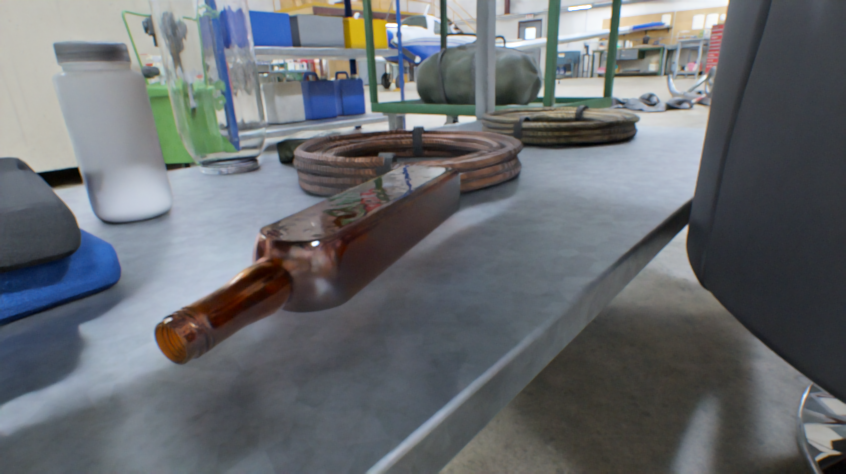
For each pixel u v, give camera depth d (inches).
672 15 549.82
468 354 8.56
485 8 45.48
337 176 19.38
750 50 11.03
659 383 21.60
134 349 9.15
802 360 9.28
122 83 16.14
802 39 9.04
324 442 6.63
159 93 63.23
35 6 61.15
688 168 22.97
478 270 12.16
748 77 11.24
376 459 6.30
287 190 21.71
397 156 28.83
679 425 19.05
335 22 99.43
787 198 9.51
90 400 7.72
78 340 9.56
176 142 66.14
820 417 18.36
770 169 10.01
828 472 16.03
